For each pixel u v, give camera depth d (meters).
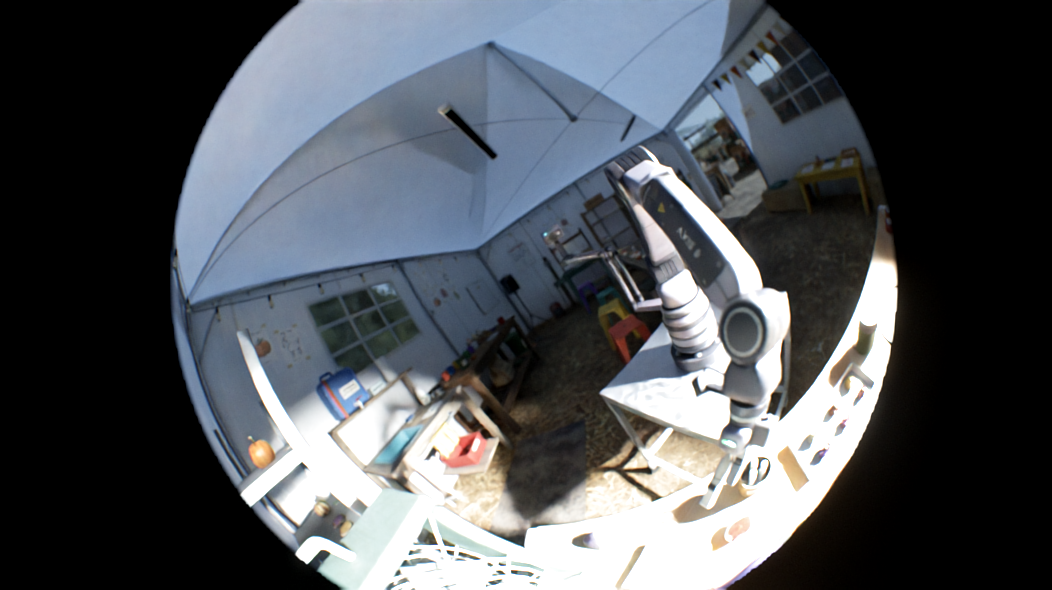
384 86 1.020
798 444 0.104
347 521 0.212
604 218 4.394
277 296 0.963
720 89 1.698
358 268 2.038
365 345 1.641
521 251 5.200
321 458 0.670
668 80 2.072
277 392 0.652
